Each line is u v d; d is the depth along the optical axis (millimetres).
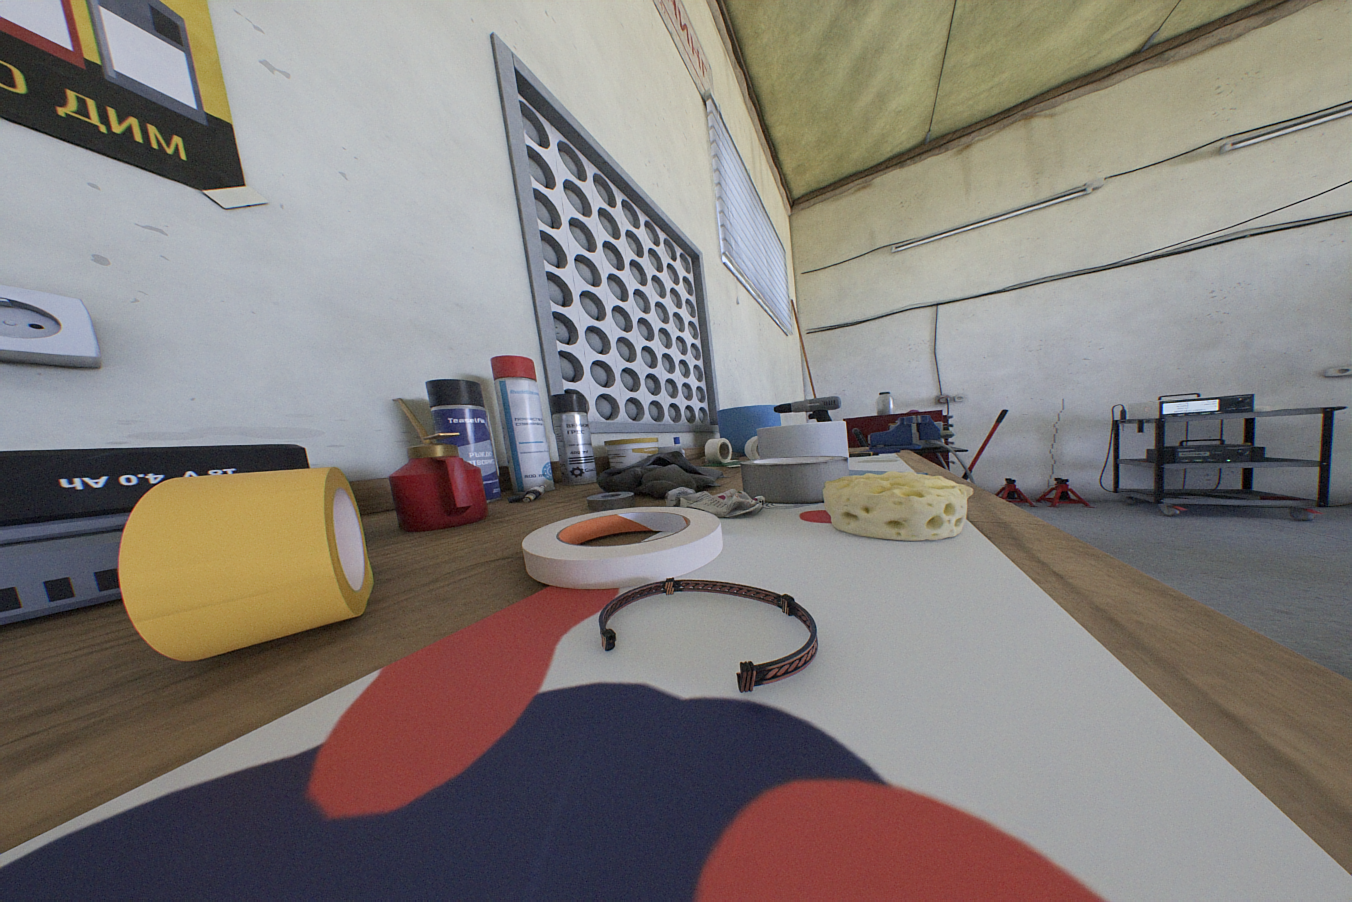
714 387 1497
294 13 426
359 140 475
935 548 164
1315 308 2077
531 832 53
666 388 1239
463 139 602
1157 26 2102
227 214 371
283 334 401
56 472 166
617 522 236
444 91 579
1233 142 2109
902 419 968
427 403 528
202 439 348
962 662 84
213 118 364
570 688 85
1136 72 2273
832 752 63
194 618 95
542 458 540
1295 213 2065
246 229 382
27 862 54
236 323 372
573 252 860
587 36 912
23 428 275
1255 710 68
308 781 65
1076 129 2449
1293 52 1994
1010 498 2783
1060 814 51
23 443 275
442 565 200
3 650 132
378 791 62
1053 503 2601
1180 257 2301
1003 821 50
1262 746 61
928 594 120
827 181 3175
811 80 2223
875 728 68
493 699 83
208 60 364
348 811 59
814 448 537
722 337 1651
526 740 71
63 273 292
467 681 91
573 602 133
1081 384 2620
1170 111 2237
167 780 67
